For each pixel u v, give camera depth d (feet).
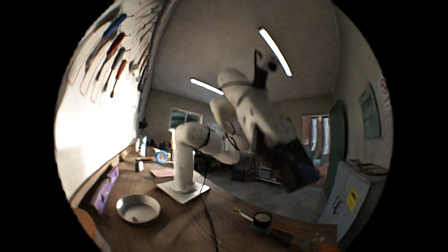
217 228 0.658
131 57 0.969
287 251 0.249
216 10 1.752
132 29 0.413
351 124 2.183
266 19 1.876
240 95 0.594
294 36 2.203
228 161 1.804
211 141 1.309
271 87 7.312
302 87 5.989
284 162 0.340
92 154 0.462
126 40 0.478
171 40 3.130
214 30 2.847
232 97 0.663
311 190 5.131
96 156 0.563
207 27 2.656
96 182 0.389
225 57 4.729
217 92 9.546
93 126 0.445
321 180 6.321
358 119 1.425
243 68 5.588
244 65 5.275
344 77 1.906
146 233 0.344
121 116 1.506
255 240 0.478
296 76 5.011
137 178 1.240
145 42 1.187
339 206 0.808
